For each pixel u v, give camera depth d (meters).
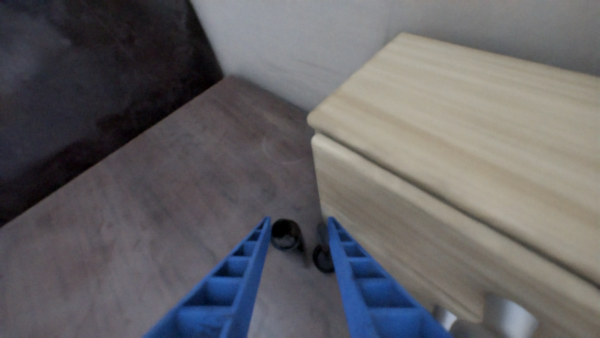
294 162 0.289
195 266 0.230
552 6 0.119
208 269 0.226
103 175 0.322
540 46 0.131
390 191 0.100
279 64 0.322
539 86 0.112
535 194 0.082
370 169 0.104
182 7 0.364
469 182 0.088
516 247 0.078
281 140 0.314
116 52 0.331
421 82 0.125
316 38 0.243
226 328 0.063
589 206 0.077
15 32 0.257
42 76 0.289
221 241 0.241
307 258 0.220
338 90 0.131
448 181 0.089
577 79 0.111
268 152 0.305
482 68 0.125
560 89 0.109
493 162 0.091
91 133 0.356
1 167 0.301
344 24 0.209
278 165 0.290
